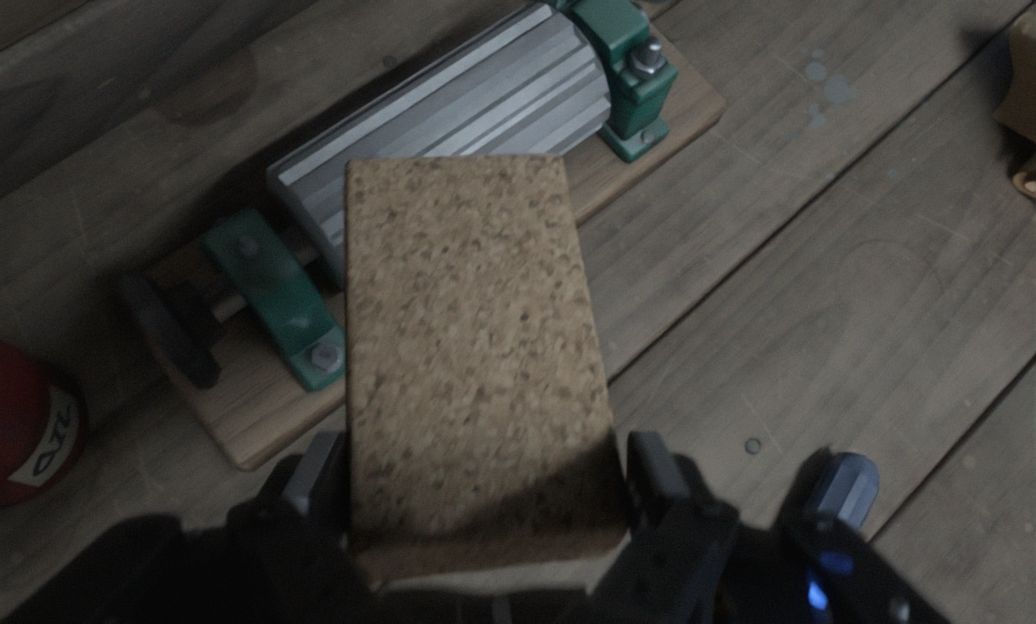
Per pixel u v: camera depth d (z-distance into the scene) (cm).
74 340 48.2
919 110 59.5
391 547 17.9
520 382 20.2
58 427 42.7
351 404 19.5
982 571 49.1
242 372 45.8
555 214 23.1
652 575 12.2
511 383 20.2
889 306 54.2
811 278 54.3
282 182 40.3
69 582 12.6
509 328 21.0
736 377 51.6
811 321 53.3
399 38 57.1
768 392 51.5
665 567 12.5
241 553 13.8
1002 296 55.3
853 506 46.5
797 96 58.8
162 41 49.7
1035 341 54.5
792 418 51.1
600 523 18.6
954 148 58.8
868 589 12.9
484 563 19.6
